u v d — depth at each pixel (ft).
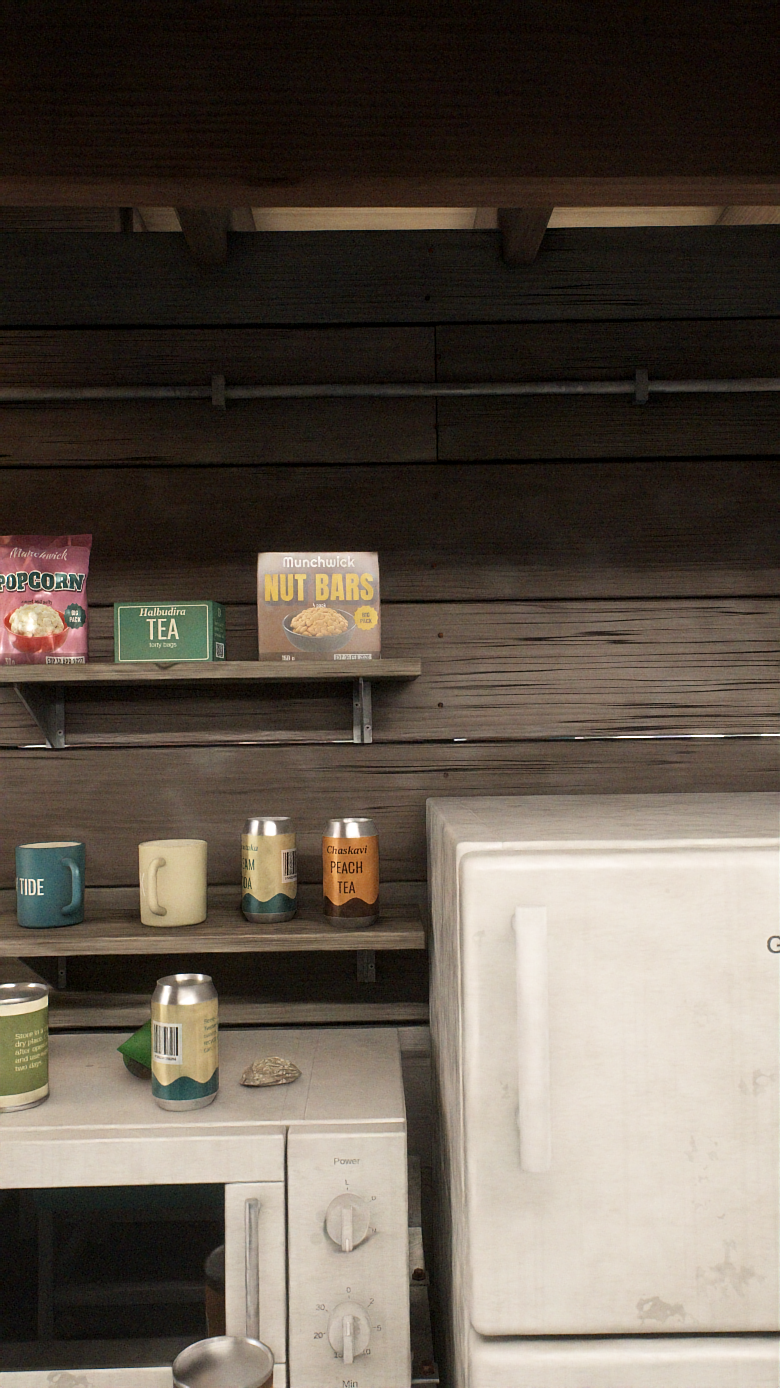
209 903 4.944
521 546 4.994
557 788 4.973
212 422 4.990
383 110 2.647
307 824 4.956
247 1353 3.265
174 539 4.977
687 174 2.652
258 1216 3.429
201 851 4.524
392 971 4.947
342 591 4.578
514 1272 2.871
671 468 5.010
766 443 5.017
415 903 4.935
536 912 2.693
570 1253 2.873
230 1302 3.505
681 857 2.910
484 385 4.929
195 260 4.956
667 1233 2.877
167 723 4.959
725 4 2.662
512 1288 2.870
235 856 4.950
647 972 2.891
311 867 4.953
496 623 4.985
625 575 4.997
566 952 2.890
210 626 4.476
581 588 4.993
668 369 5.019
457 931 3.112
